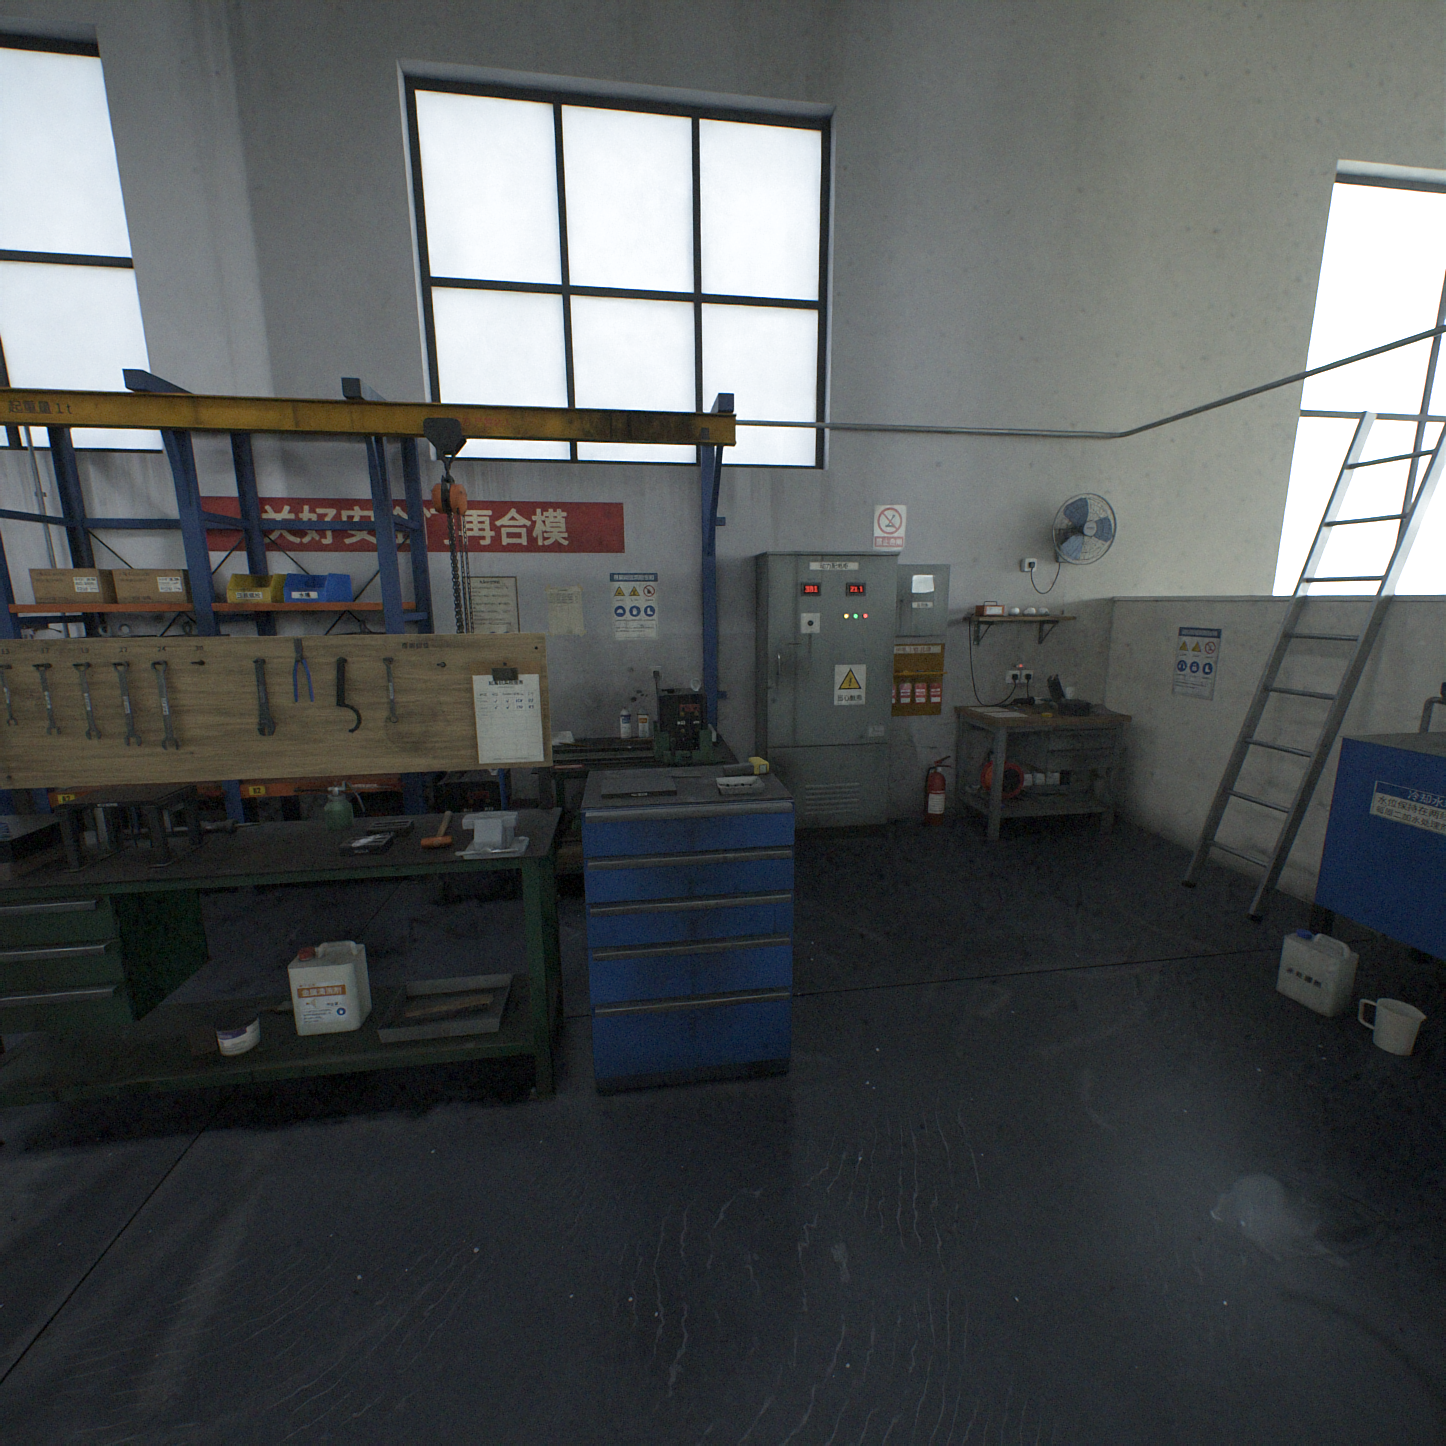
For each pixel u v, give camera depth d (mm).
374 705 2146
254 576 3529
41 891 1745
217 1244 1606
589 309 3928
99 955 1797
